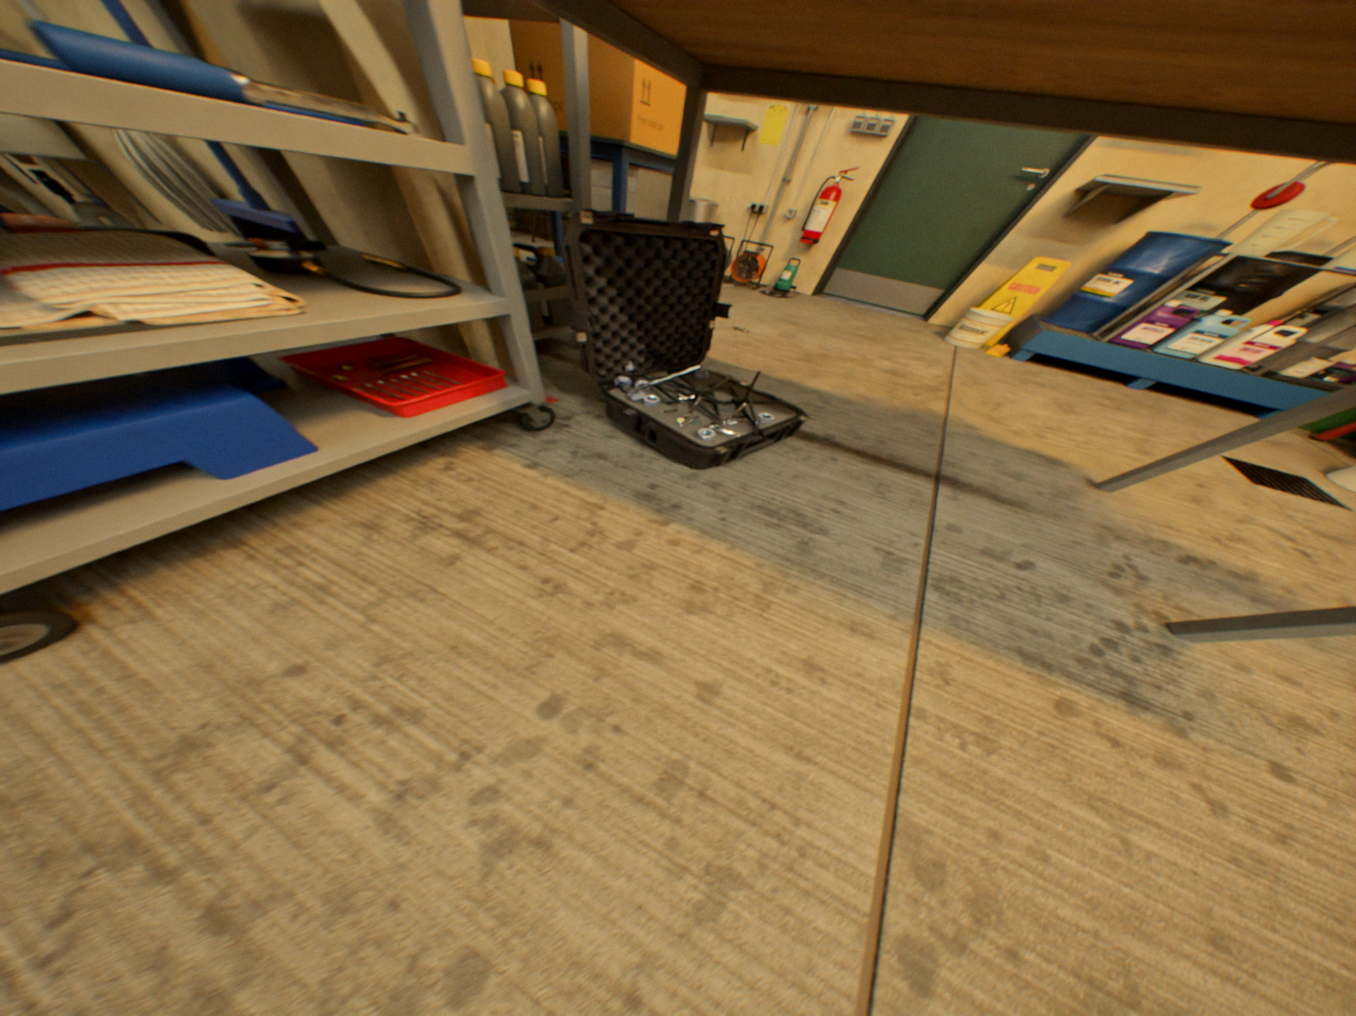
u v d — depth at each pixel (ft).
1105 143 5.909
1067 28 1.347
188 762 1.204
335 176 2.026
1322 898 1.342
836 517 2.655
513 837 1.174
